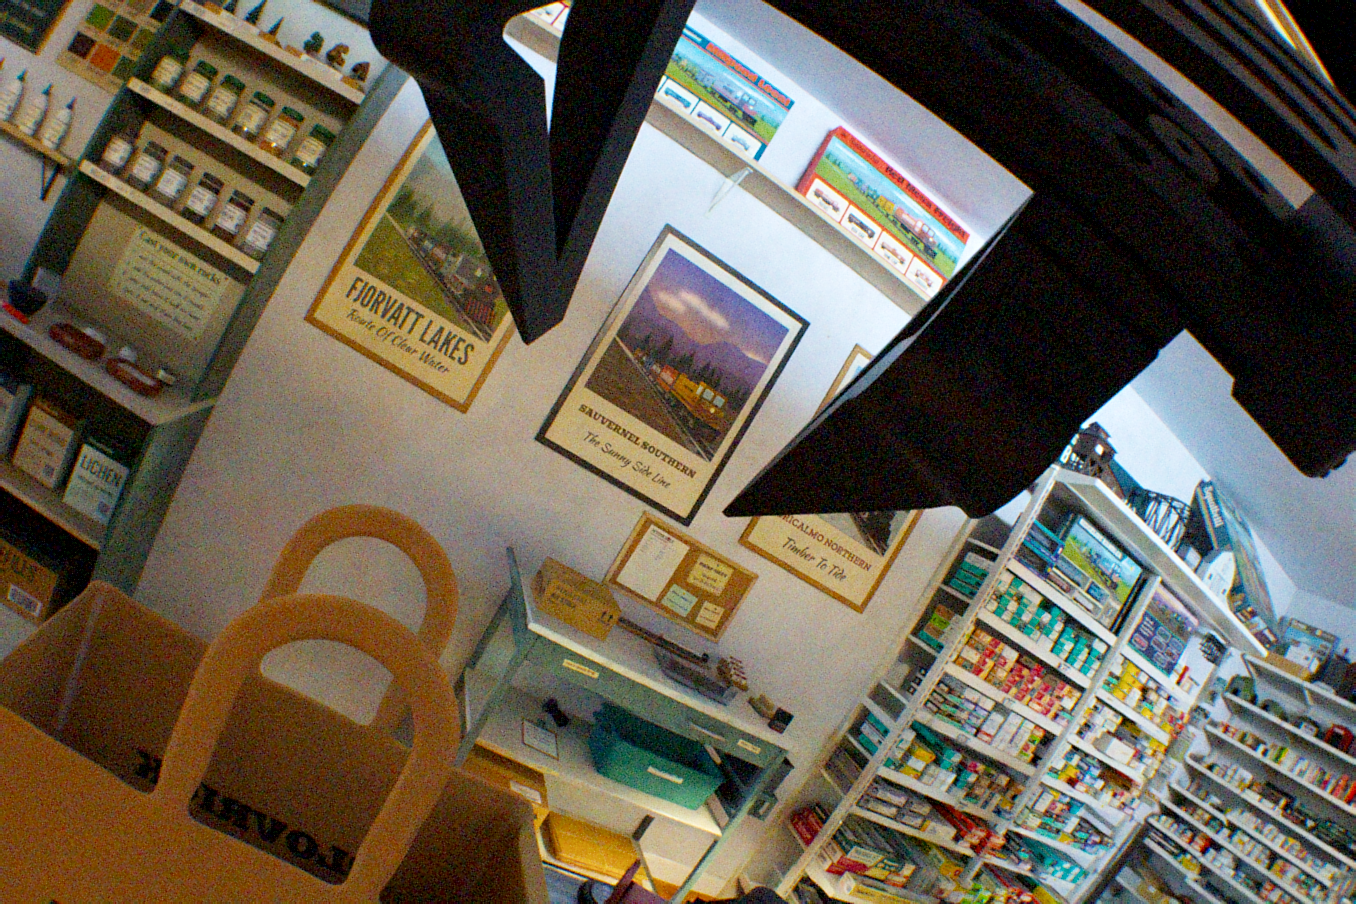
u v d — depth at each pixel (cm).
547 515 243.7
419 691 26.0
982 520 284.4
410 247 217.2
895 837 288.4
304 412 219.2
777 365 251.8
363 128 195.3
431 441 230.5
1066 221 6.5
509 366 232.0
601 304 235.0
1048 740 290.2
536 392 235.5
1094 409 7.4
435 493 233.8
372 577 233.7
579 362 236.9
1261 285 5.7
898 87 7.0
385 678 240.7
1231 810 312.1
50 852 23.3
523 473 239.3
